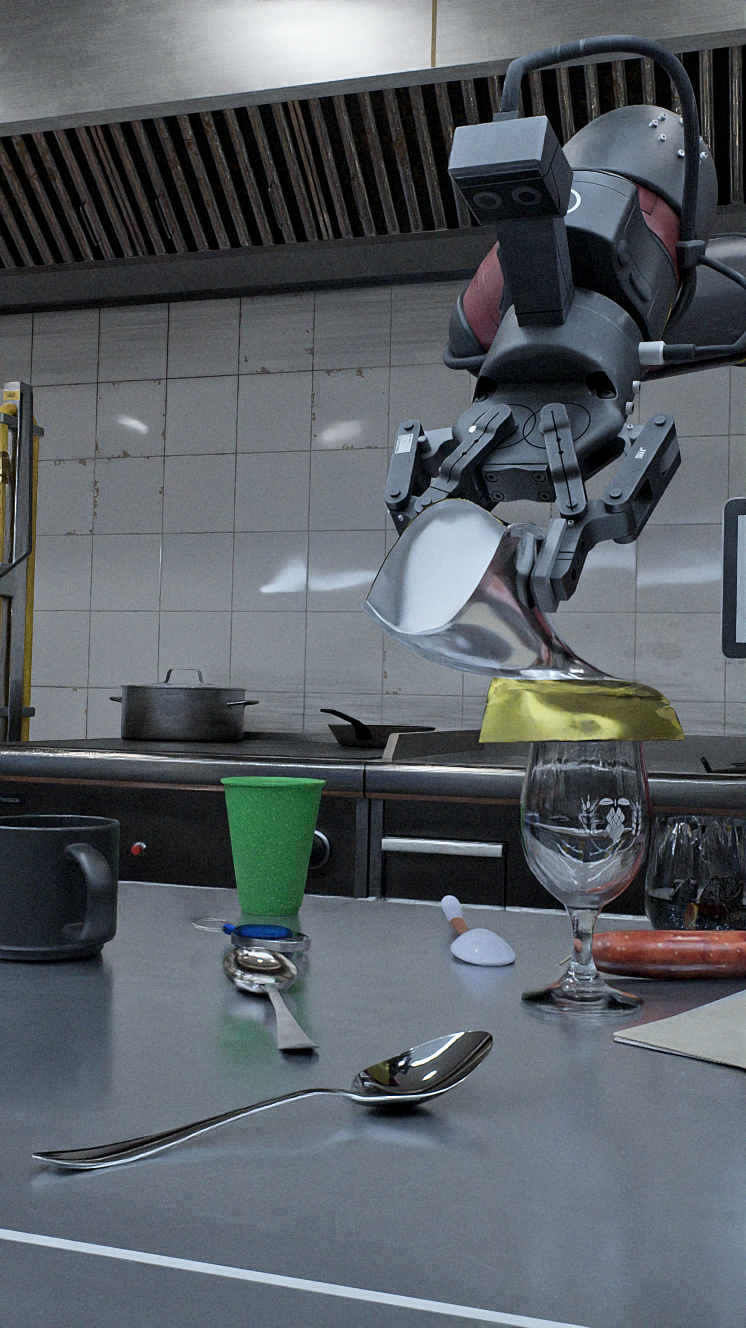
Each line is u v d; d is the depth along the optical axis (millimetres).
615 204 610
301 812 1004
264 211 3068
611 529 555
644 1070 601
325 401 3232
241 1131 503
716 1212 433
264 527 3268
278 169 2991
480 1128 513
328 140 2894
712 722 2923
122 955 838
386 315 3192
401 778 2141
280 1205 430
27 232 3297
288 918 996
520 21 2057
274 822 996
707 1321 356
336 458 3218
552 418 583
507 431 598
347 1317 353
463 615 511
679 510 2963
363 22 2137
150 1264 383
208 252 3173
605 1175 465
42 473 3467
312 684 3214
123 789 2343
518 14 2058
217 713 2849
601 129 687
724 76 2646
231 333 3316
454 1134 505
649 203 651
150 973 786
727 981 804
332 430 3224
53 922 801
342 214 3023
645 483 562
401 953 868
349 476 3205
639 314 623
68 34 2304
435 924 986
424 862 2166
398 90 2810
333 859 2218
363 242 3060
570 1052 630
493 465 589
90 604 3408
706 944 795
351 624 3189
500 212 568
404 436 621
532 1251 399
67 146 3041
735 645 1268
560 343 591
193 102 2239
